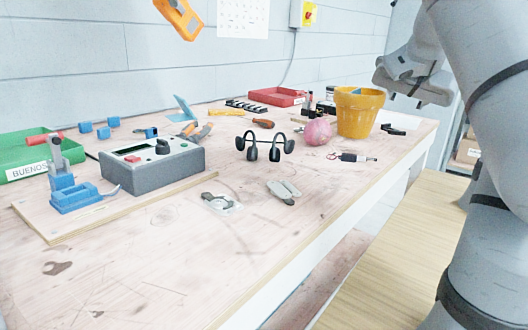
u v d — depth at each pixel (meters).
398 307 0.555
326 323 0.516
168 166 0.544
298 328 0.967
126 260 0.395
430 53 0.668
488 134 0.308
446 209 0.881
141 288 0.355
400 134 0.952
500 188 0.285
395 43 2.512
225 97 1.256
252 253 0.421
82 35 0.808
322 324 0.513
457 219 0.836
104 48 0.859
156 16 0.953
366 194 0.660
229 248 0.428
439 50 0.661
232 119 1.009
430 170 1.132
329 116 1.069
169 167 0.547
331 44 1.853
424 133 0.990
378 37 2.398
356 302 0.559
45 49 0.754
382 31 2.429
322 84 1.901
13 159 0.634
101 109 0.898
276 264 0.405
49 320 0.311
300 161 0.723
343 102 0.854
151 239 0.436
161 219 0.481
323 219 0.507
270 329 0.958
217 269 0.390
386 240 0.733
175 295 0.349
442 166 2.692
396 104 2.634
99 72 0.868
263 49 1.384
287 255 0.423
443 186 1.016
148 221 0.474
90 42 0.828
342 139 0.888
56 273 0.368
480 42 0.307
